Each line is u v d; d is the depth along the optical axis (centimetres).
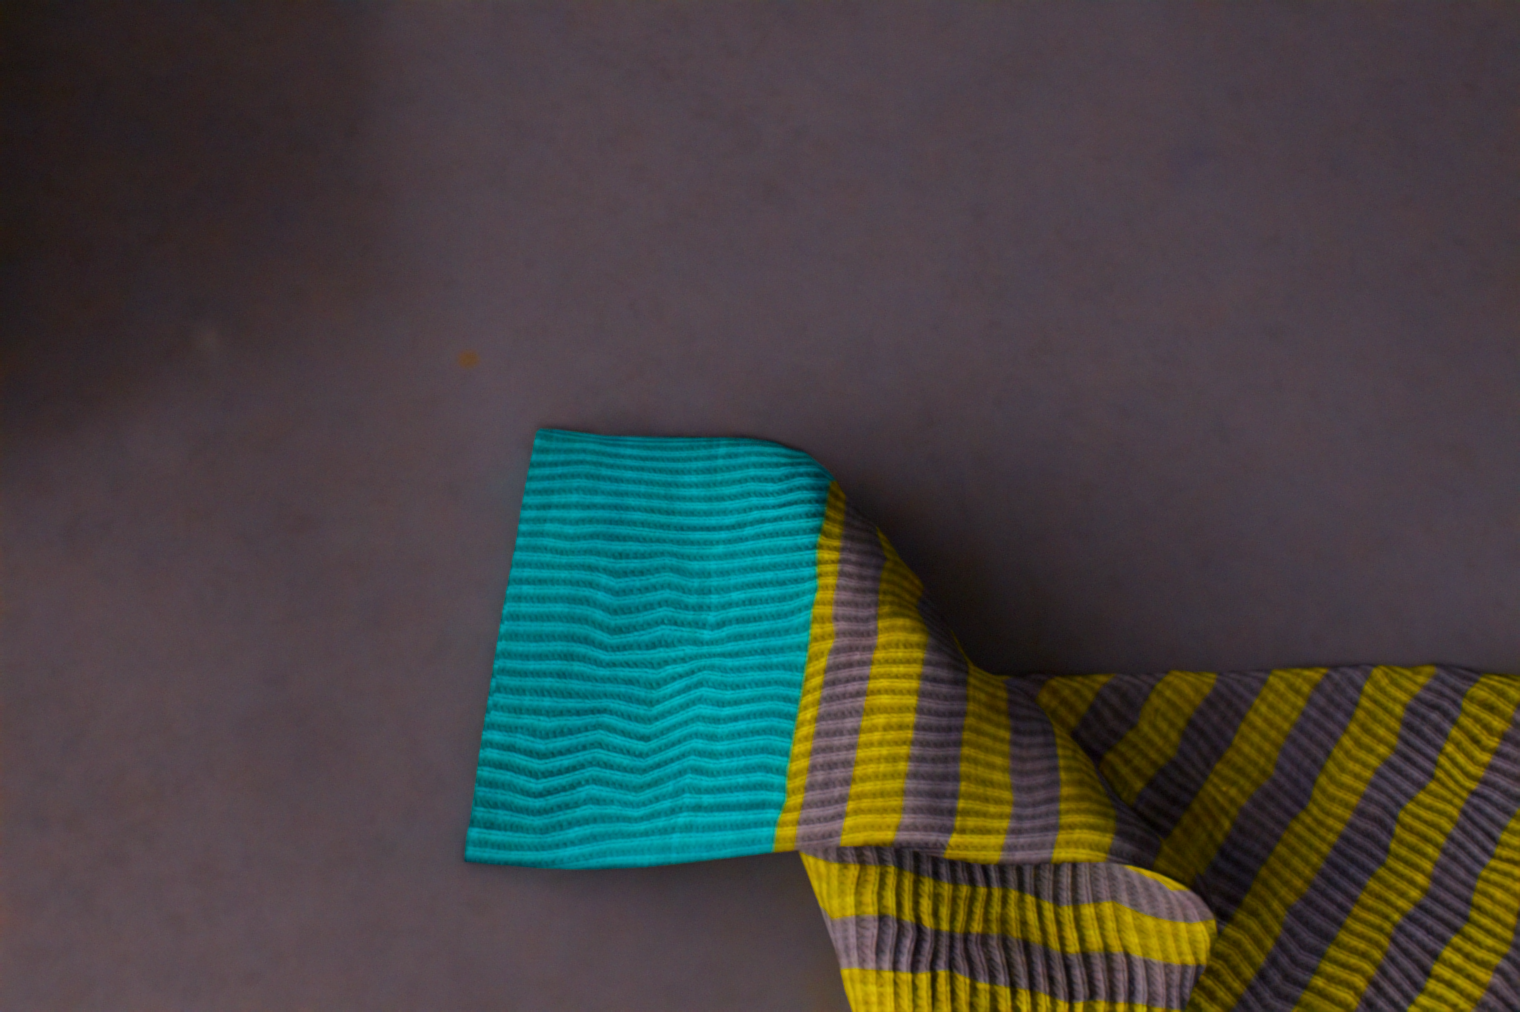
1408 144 23.3
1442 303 21.8
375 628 18.4
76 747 17.4
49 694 17.7
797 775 15.8
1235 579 19.5
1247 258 22.0
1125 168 22.7
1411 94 23.8
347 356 20.2
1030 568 19.3
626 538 18.4
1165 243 22.0
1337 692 18.4
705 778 16.4
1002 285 21.5
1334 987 16.7
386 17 23.2
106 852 16.9
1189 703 18.2
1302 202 22.6
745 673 17.0
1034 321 21.2
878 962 15.4
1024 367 20.8
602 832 16.7
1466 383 21.2
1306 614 19.3
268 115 22.1
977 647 18.8
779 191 22.0
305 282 20.7
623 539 18.4
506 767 17.2
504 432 19.8
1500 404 21.0
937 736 15.6
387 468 19.4
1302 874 17.3
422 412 19.9
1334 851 17.4
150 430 19.5
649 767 16.9
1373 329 21.5
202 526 18.9
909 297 21.3
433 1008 16.3
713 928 16.9
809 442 20.0
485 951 16.6
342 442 19.6
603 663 17.7
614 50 23.1
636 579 18.1
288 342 20.2
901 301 21.2
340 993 16.3
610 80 22.8
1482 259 22.3
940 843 14.9
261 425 19.6
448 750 17.7
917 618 16.8
